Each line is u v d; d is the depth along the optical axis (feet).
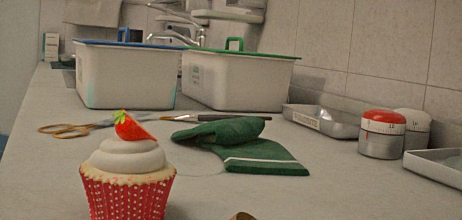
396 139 1.701
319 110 2.680
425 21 2.052
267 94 2.705
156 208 0.909
